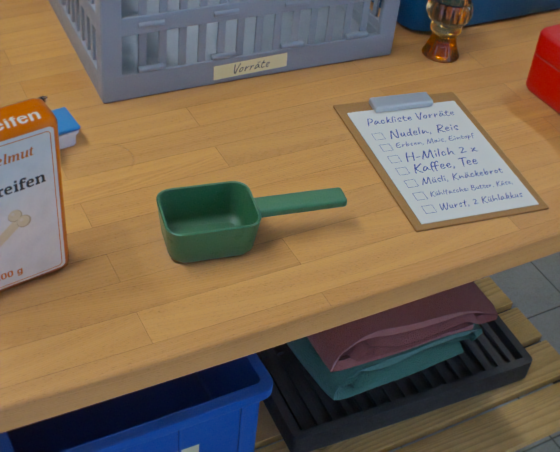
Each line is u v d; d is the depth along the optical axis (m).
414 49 1.259
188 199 0.923
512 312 1.803
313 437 1.481
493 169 1.056
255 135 1.069
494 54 1.272
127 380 0.799
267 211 0.907
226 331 0.835
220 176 1.005
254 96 1.131
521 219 0.999
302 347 1.566
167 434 1.298
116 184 0.978
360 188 1.012
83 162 1.002
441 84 1.196
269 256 0.916
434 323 1.526
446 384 1.581
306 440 1.478
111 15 1.015
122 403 1.541
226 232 0.876
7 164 0.753
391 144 1.074
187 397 1.565
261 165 1.027
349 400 1.563
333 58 1.199
